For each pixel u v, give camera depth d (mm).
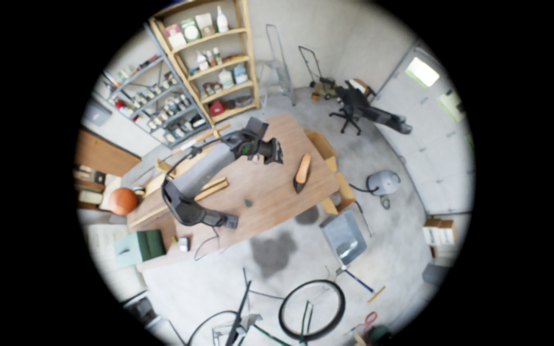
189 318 710
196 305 817
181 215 200
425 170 1107
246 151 317
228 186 650
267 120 824
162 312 658
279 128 796
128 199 469
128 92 662
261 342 650
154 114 1087
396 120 812
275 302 911
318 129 1723
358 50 1211
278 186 653
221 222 478
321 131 1710
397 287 811
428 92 640
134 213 553
